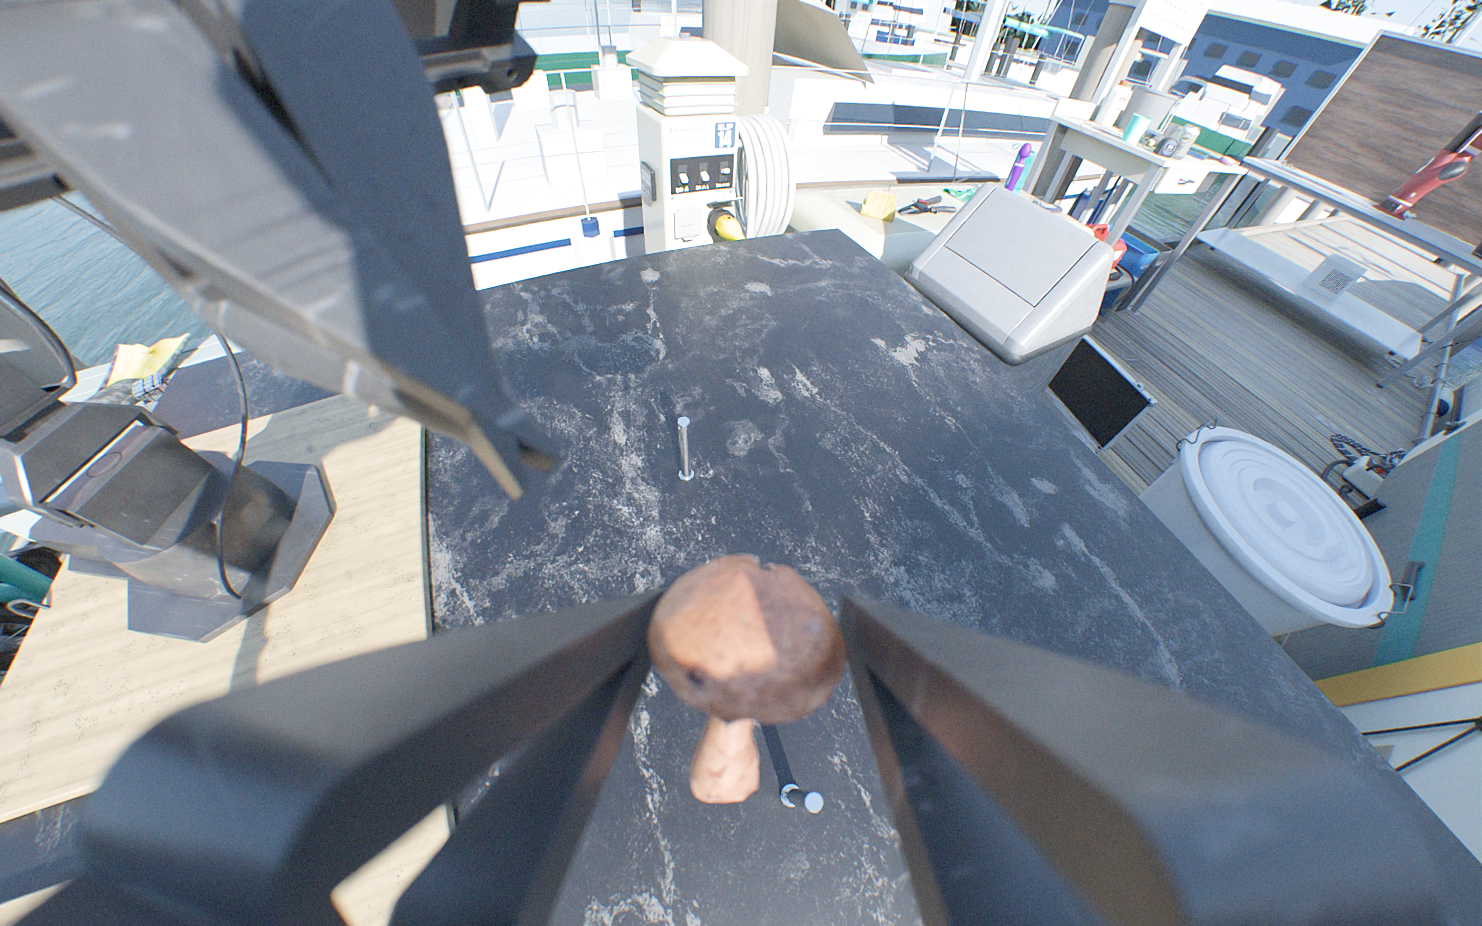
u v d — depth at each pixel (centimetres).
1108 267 76.1
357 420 48.7
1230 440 88.1
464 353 5.9
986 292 87.4
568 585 40.3
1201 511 73.3
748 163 103.9
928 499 49.6
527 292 70.3
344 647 32.7
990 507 49.5
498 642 5.1
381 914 22.3
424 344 5.5
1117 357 201.3
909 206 135.9
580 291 71.1
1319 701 35.3
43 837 21.8
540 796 5.4
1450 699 47.9
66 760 23.9
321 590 35.5
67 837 22.1
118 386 74.7
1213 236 303.1
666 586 41.2
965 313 91.1
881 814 30.0
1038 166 175.5
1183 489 80.8
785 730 33.8
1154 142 148.0
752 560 9.2
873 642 7.2
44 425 22.3
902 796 5.6
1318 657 79.9
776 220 118.5
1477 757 38.8
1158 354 208.9
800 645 7.4
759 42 111.4
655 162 101.5
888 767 6.2
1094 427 144.5
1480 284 207.9
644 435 52.5
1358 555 66.5
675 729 33.3
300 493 40.6
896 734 6.3
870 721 7.1
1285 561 64.3
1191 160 146.4
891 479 51.1
